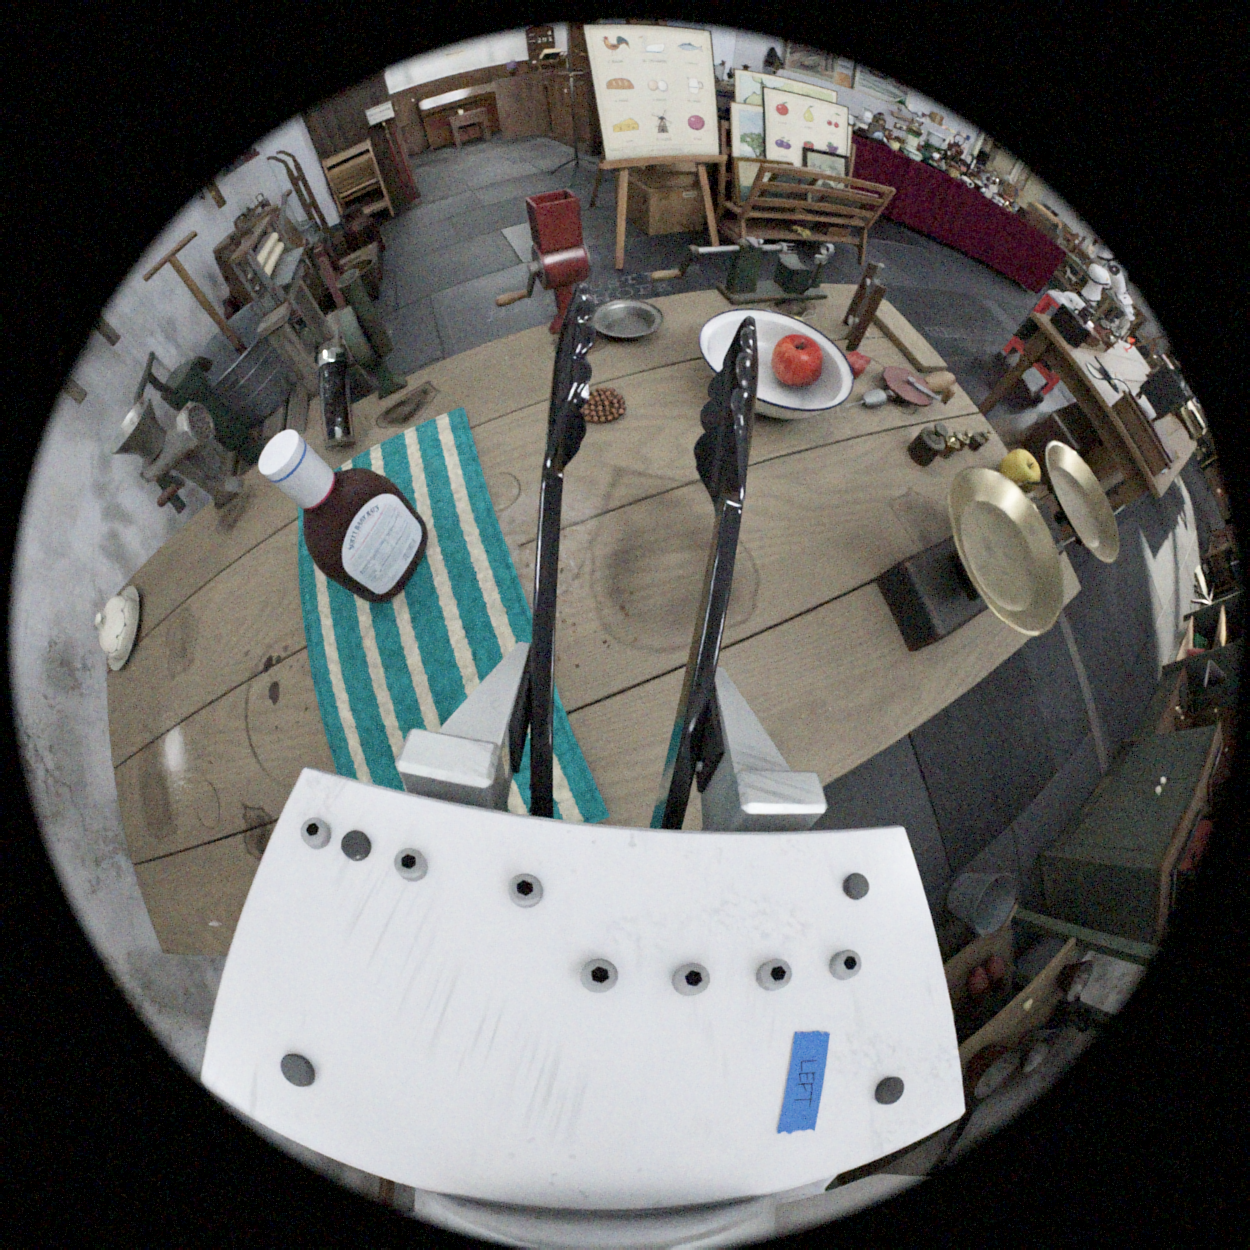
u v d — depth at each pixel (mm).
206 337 864
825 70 1111
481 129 2845
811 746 420
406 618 449
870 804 1108
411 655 439
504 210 1959
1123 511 1418
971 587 376
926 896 1024
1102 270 623
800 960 60
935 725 1159
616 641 447
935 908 1010
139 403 273
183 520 811
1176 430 725
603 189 2032
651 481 491
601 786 413
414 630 445
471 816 76
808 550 471
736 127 1043
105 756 399
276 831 61
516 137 2776
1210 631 997
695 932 64
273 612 457
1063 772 1092
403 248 1878
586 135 2122
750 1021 51
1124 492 720
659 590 459
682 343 553
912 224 2014
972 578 299
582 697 434
